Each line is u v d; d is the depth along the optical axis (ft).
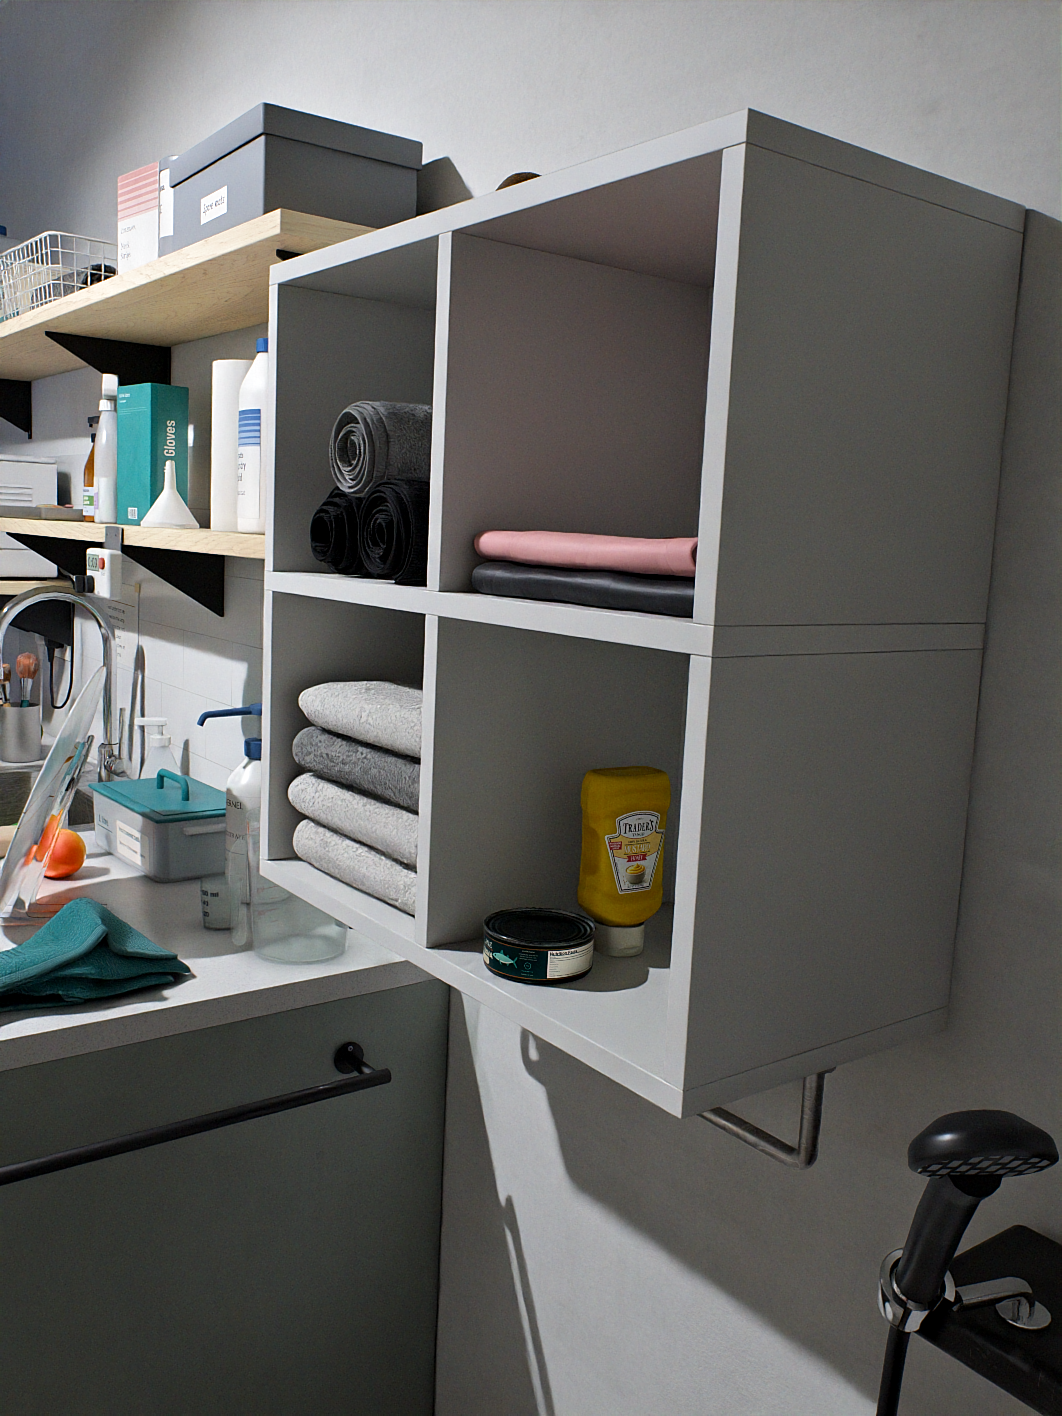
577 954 2.975
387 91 4.815
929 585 2.675
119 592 5.407
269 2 5.594
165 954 4.261
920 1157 1.916
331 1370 4.639
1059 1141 2.743
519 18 4.124
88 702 4.719
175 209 4.871
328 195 4.303
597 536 2.706
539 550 2.817
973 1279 2.542
